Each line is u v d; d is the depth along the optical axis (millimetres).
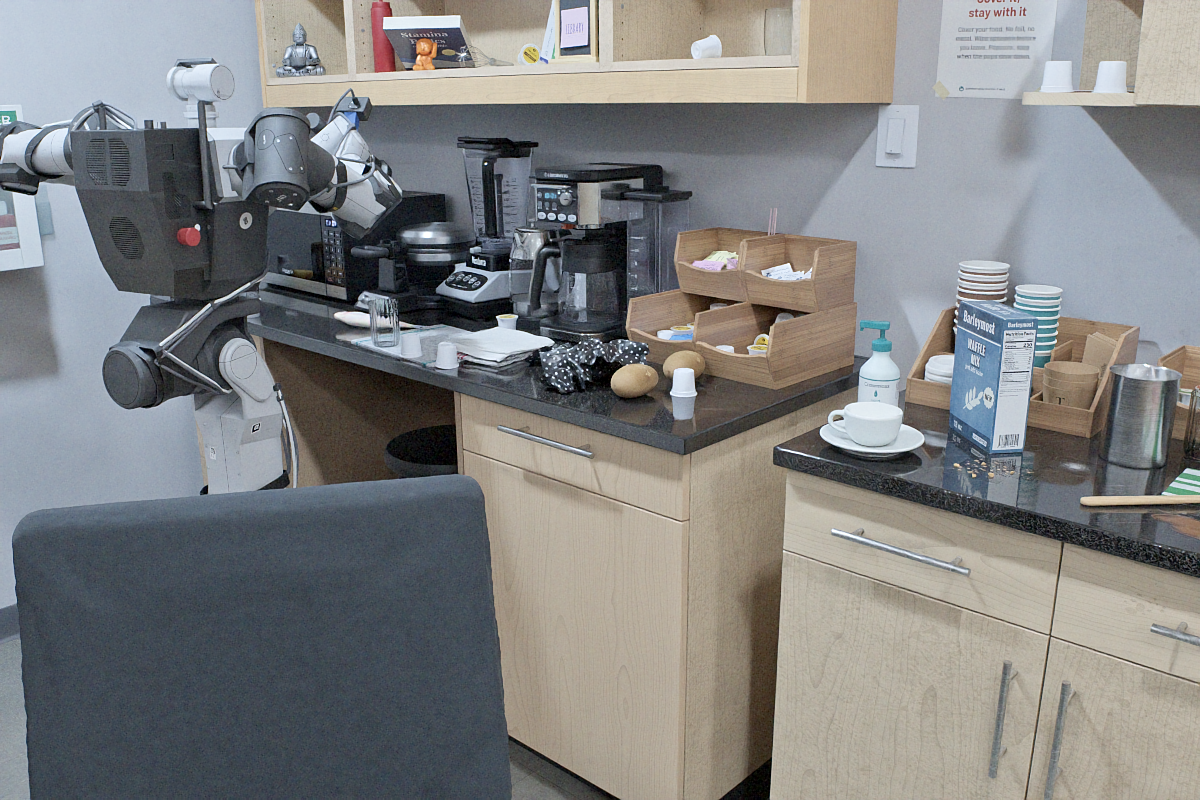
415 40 2542
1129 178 1755
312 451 2788
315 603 869
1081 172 1808
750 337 2167
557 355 2039
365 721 888
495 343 2205
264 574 855
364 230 1993
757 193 2284
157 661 843
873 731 1654
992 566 1451
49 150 1957
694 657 1868
